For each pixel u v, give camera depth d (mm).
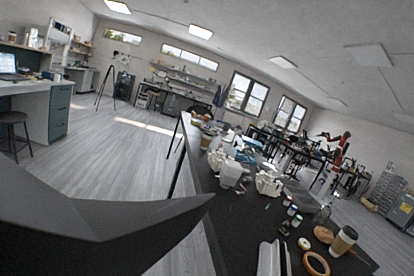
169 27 4003
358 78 2388
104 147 1942
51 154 1315
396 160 3221
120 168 1681
